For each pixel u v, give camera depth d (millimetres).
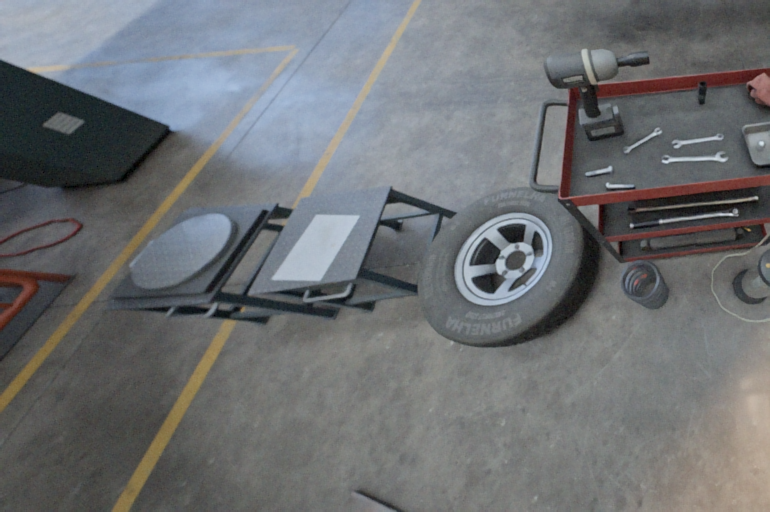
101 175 1709
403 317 1378
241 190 1740
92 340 1352
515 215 1351
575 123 879
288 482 1100
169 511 1067
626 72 2192
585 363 1273
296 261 1085
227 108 2079
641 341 1311
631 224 1052
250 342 1337
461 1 2712
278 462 1129
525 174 1760
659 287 1045
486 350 1304
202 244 1082
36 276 1414
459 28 2504
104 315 1406
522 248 1361
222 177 1788
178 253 1066
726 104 906
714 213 1071
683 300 1393
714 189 750
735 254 1476
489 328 1088
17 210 1699
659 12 2568
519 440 1149
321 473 1111
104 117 1739
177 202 1707
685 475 1090
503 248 1356
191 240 1090
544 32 2454
